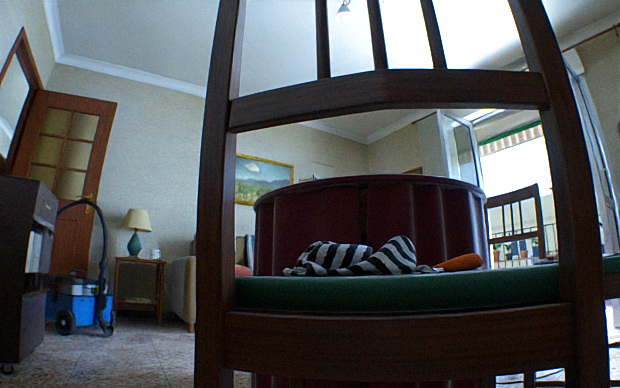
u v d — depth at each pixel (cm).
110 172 273.3
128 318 245.4
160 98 318.4
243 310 36.0
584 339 20.9
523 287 26.8
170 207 301.1
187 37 261.6
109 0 206.4
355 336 26.5
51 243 123.3
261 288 32.7
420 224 84.2
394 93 27.7
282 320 28.3
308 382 77.6
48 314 154.6
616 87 201.8
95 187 244.2
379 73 28.5
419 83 27.7
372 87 28.3
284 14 242.0
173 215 301.0
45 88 247.6
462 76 27.5
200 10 231.4
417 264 80.6
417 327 25.5
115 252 260.4
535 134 397.7
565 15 212.3
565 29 227.9
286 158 394.8
